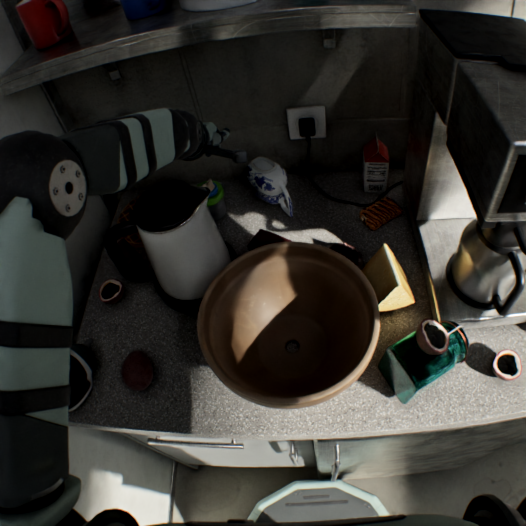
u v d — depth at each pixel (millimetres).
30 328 222
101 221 980
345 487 1109
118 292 804
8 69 542
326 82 773
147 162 372
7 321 208
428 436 663
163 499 1178
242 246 867
